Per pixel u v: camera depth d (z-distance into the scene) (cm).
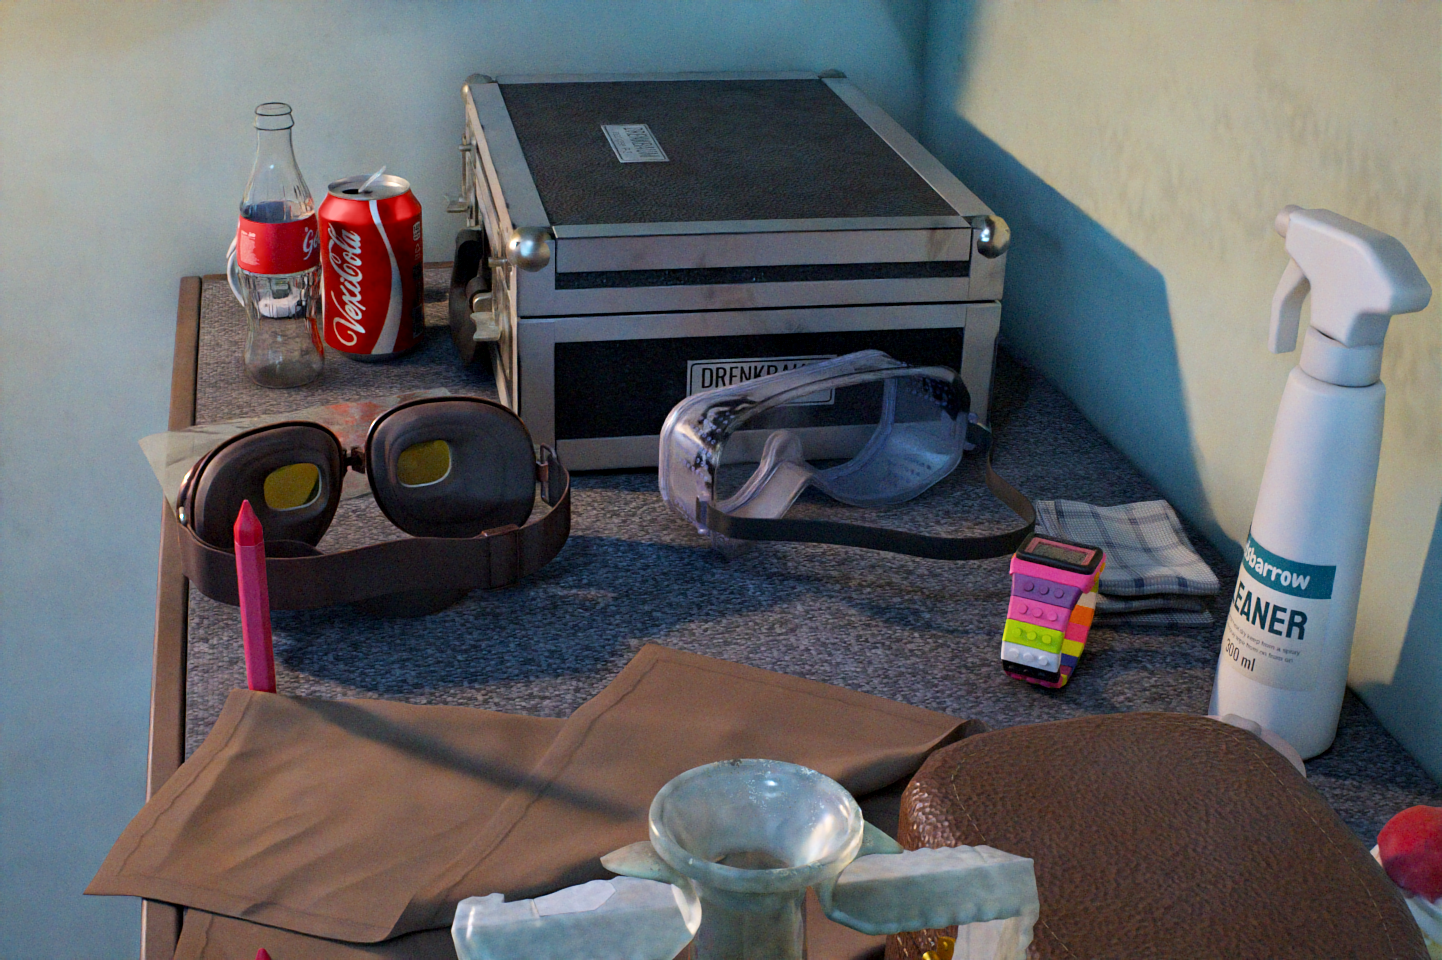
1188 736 64.9
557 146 115.4
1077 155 115.4
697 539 99.5
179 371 117.4
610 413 104.4
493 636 89.7
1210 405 101.0
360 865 72.8
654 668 87.4
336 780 78.0
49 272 131.9
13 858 152.3
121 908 157.0
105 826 153.0
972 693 86.7
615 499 103.4
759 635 90.8
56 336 134.1
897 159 115.6
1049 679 85.1
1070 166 116.5
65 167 128.9
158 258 133.5
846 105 127.4
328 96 131.4
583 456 105.0
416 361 120.2
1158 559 95.5
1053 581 84.3
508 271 102.9
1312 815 60.8
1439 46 77.3
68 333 134.2
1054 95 118.0
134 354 136.2
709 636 90.5
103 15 124.9
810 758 79.7
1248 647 80.6
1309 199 89.1
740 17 136.1
